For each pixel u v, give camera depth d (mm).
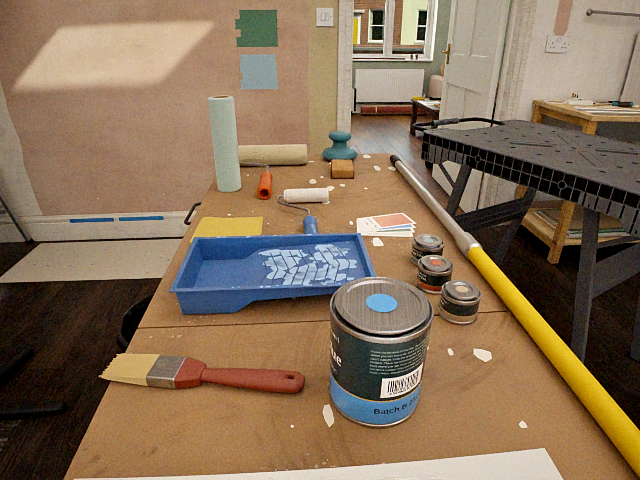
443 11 6014
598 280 1248
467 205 2752
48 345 1575
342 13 1990
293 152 1196
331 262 639
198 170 2314
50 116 2112
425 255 670
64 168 2244
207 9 1950
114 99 2103
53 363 1486
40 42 1947
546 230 2252
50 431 1217
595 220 1093
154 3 1918
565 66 2196
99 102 2103
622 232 2153
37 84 2034
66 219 2364
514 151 1268
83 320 1724
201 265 681
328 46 2071
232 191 1018
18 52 1957
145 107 2135
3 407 1228
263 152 1190
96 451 372
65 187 2294
